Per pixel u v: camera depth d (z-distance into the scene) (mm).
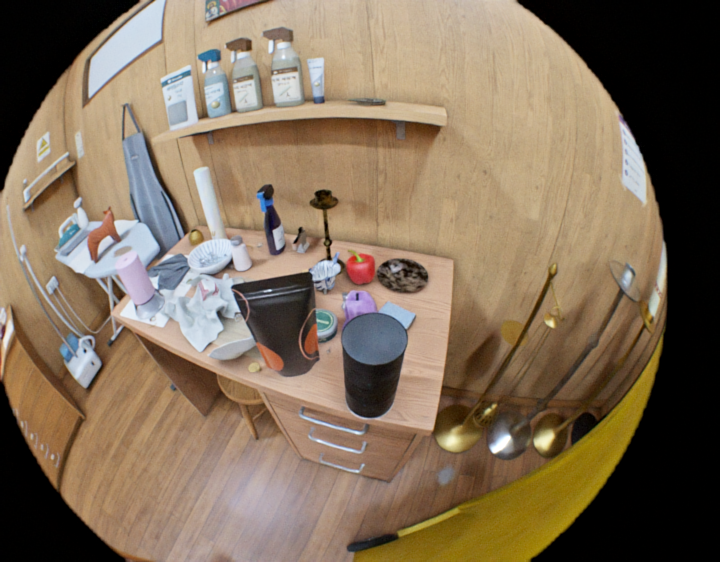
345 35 541
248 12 520
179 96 692
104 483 919
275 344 556
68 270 1560
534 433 1086
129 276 691
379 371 412
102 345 1784
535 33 272
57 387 1111
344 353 433
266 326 529
